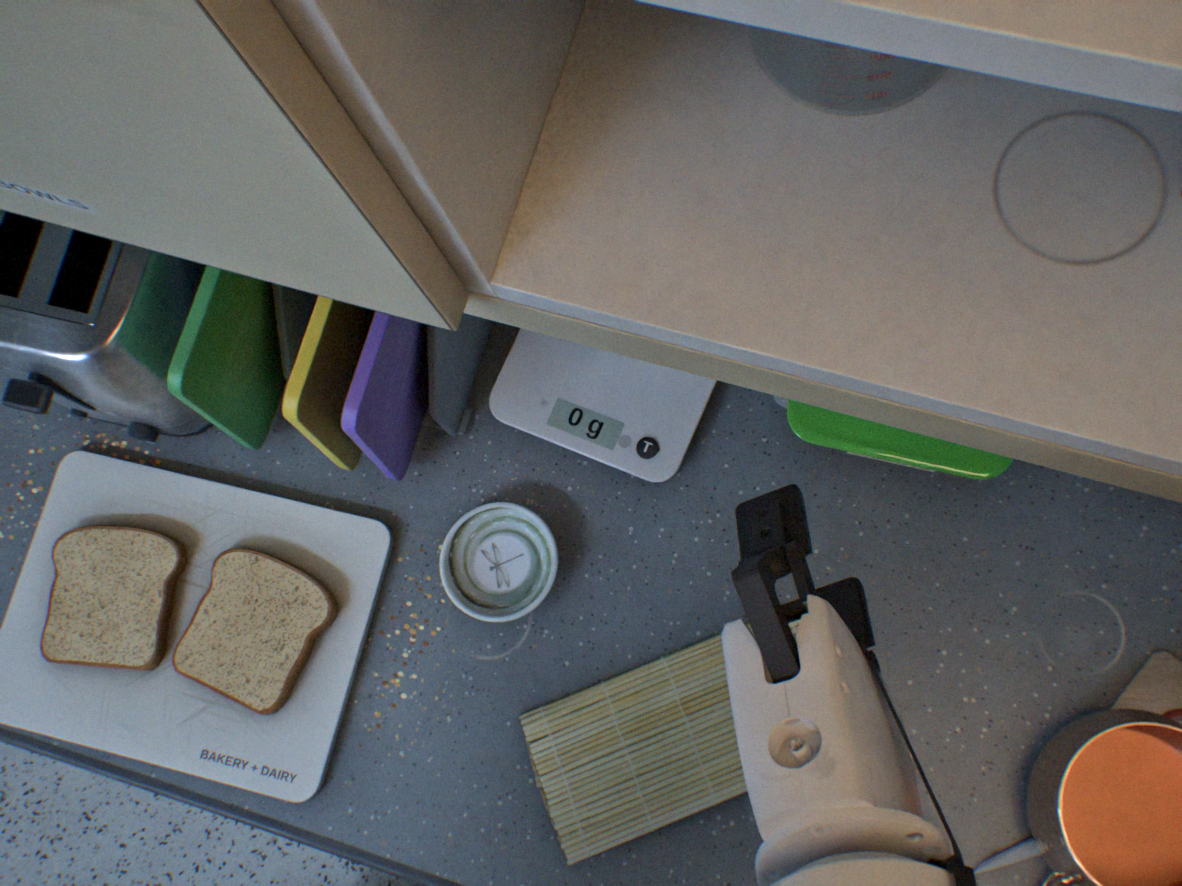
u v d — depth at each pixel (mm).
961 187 527
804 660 541
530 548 1090
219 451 1155
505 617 1065
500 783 1061
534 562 1087
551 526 1102
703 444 1101
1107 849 980
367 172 430
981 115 533
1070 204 520
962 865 494
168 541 1115
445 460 1126
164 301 1013
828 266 527
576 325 561
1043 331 510
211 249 549
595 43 562
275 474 1143
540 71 535
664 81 554
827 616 557
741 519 623
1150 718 931
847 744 515
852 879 479
